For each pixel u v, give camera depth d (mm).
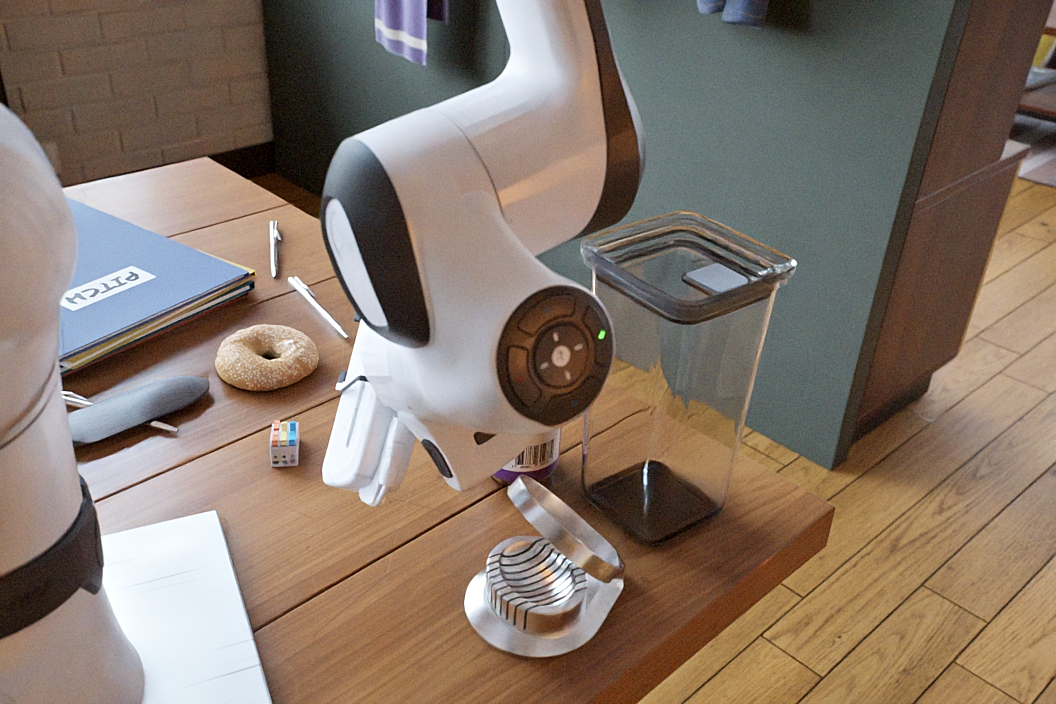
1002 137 2054
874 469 2162
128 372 969
